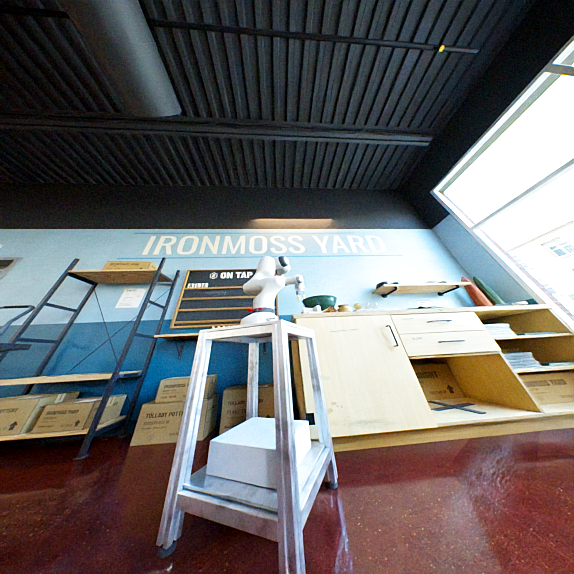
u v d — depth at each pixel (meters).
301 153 2.683
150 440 1.053
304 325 1.121
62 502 0.631
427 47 1.477
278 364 0.563
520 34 1.675
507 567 0.377
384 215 2.855
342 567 0.393
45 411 1.043
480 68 1.952
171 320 1.692
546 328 1.326
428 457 0.771
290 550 0.359
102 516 0.563
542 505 0.515
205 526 0.509
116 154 2.536
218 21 1.599
